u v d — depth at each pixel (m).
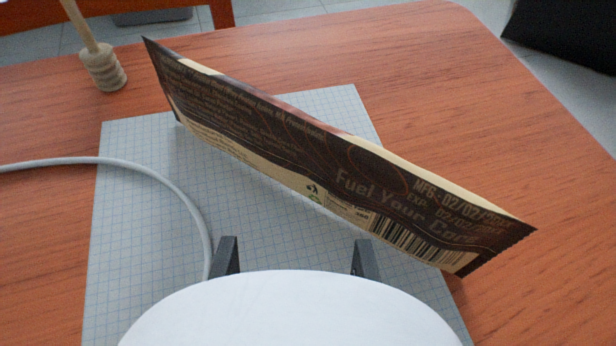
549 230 0.180
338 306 0.055
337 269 0.163
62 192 0.180
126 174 0.188
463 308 0.156
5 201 0.176
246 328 0.050
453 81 0.242
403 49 0.260
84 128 0.205
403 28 0.275
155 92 0.224
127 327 0.145
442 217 0.125
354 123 0.215
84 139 0.200
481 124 0.220
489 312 0.155
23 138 0.199
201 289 0.062
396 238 0.154
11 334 0.141
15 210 0.173
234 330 0.050
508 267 0.167
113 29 1.468
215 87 0.148
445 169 0.199
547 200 0.190
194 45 0.253
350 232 0.174
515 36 1.489
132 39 1.434
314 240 0.171
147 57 0.243
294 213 0.179
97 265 0.159
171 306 0.060
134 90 0.224
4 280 0.154
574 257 0.172
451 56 0.258
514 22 1.448
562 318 0.155
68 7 0.179
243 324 0.051
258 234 0.172
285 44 0.257
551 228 0.180
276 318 0.052
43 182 0.183
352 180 0.138
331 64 0.246
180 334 0.052
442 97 0.232
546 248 0.174
